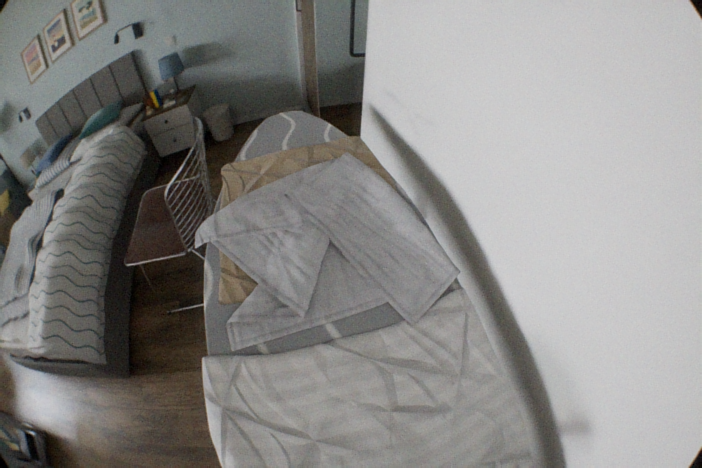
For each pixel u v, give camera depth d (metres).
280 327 0.274
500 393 0.224
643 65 0.057
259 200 0.371
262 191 0.376
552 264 0.217
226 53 1.543
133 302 1.117
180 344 1.026
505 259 0.296
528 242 0.250
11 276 0.492
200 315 1.126
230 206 0.359
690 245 0.053
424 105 0.391
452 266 0.315
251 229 0.348
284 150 0.455
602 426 0.116
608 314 0.142
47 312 0.464
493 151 0.273
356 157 0.445
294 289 0.290
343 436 0.207
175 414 0.815
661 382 0.059
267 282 0.300
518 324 0.282
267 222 0.355
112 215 0.971
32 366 0.478
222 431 0.197
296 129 0.497
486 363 0.247
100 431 0.608
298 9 1.395
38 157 1.094
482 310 0.364
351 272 0.317
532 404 0.246
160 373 0.920
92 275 0.748
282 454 0.191
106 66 1.048
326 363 0.253
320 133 0.488
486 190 0.306
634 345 0.105
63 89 0.909
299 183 0.397
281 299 0.283
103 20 0.735
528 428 0.246
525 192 0.239
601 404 0.129
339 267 0.320
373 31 0.466
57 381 0.660
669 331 0.067
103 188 0.925
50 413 0.474
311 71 1.568
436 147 0.397
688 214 0.053
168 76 1.312
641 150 0.090
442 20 0.261
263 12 1.368
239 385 0.231
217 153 1.861
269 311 0.282
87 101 1.147
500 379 0.234
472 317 0.281
